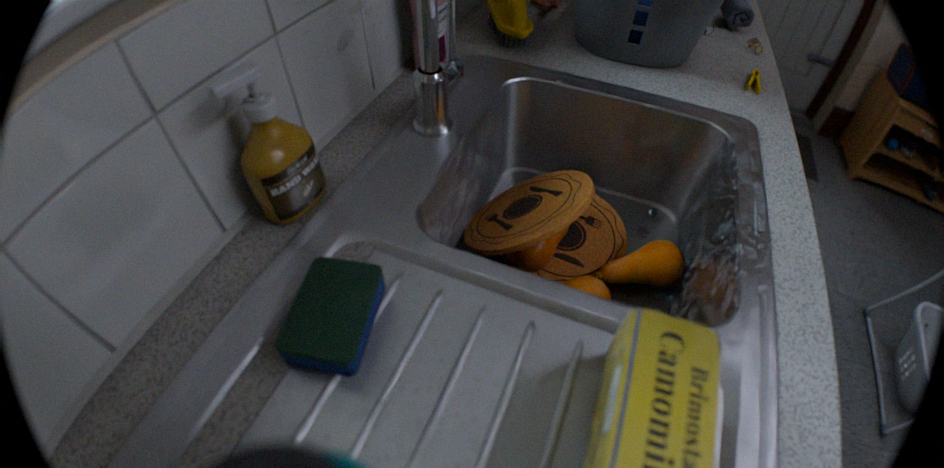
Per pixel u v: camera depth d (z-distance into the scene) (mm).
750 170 513
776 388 327
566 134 689
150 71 296
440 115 525
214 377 328
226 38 351
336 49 500
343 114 558
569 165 727
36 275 253
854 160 1890
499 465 298
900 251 1610
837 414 312
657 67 682
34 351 259
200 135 361
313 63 470
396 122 566
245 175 392
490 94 611
